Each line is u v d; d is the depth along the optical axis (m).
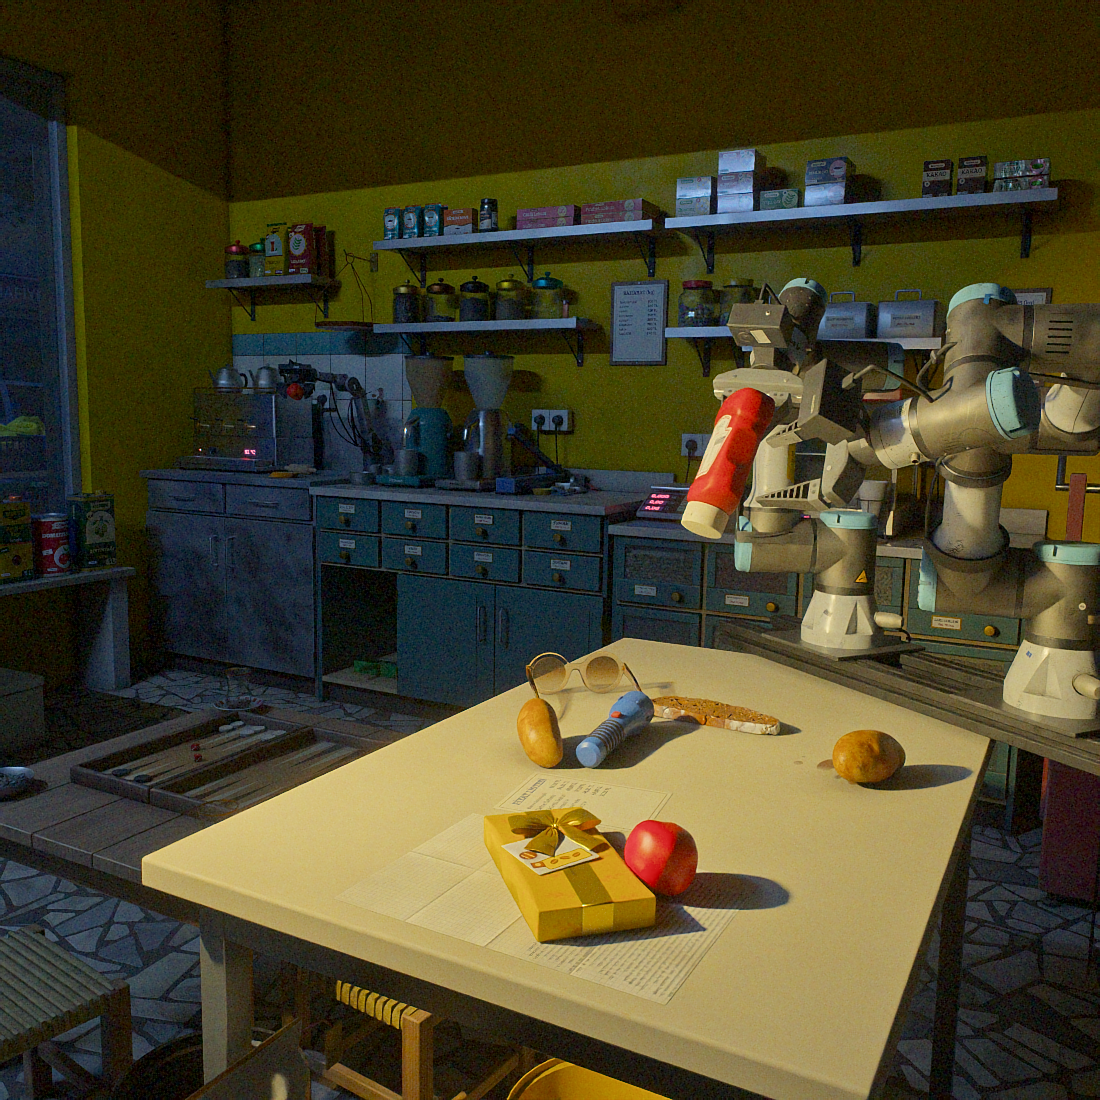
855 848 0.952
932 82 3.255
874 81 3.337
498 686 3.582
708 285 3.556
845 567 1.570
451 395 4.257
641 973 0.733
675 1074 0.710
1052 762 2.382
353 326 4.136
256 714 2.092
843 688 1.512
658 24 3.662
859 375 0.933
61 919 2.292
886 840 0.972
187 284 4.552
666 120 3.687
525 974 0.729
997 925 2.344
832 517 1.575
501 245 3.976
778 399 1.211
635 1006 0.692
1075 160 3.090
